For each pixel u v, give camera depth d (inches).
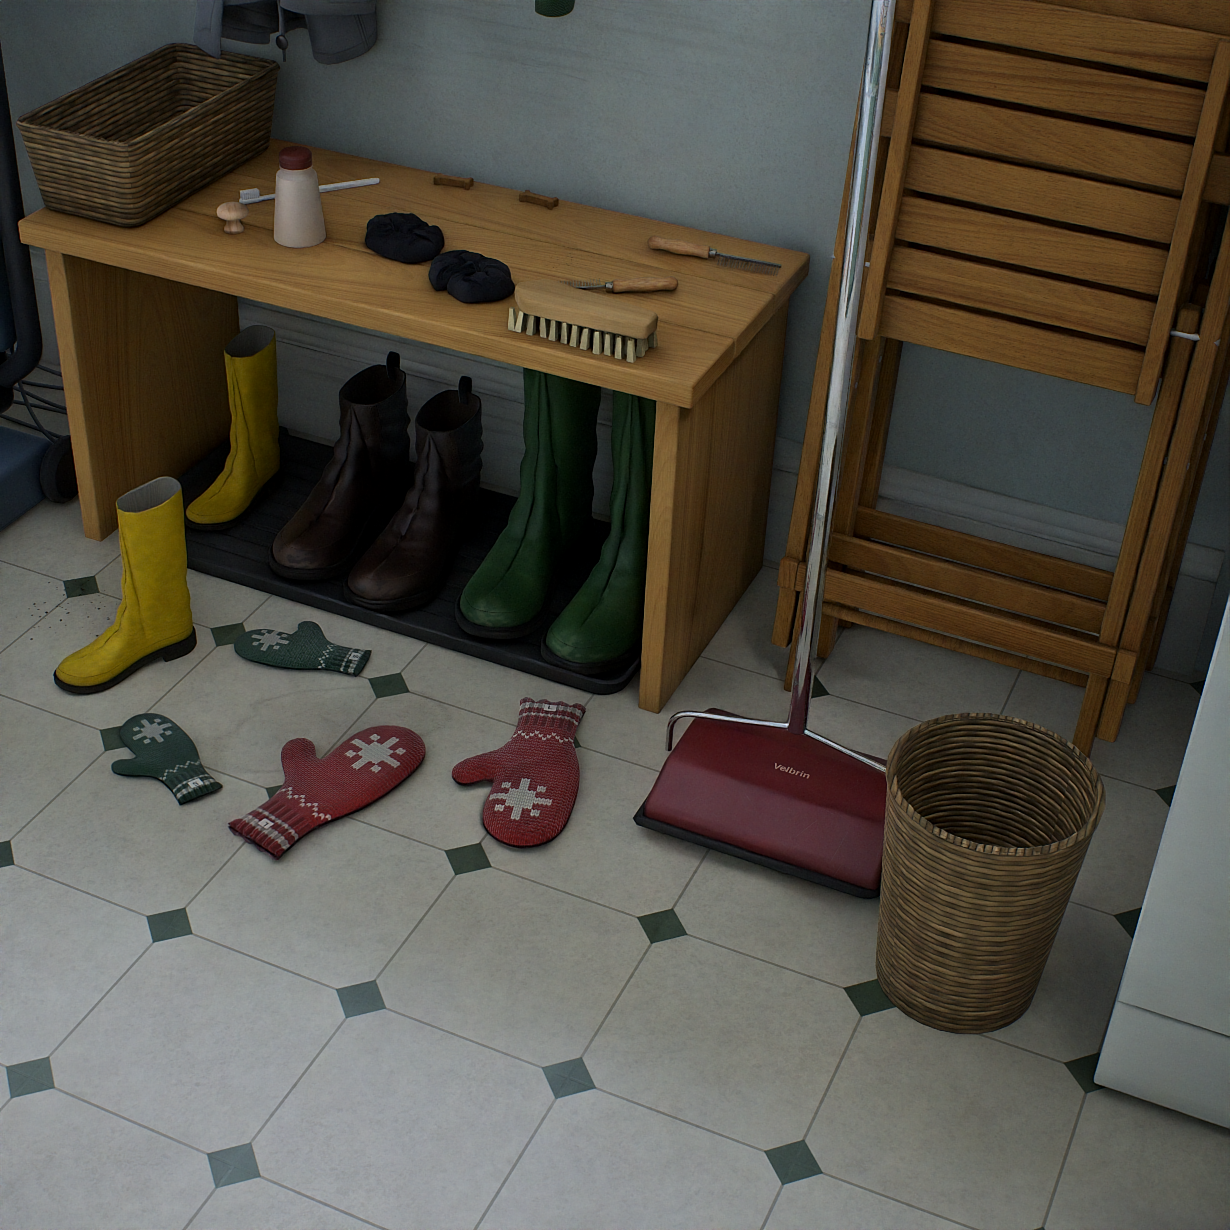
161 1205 65.30
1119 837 83.09
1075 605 85.54
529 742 85.48
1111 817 84.17
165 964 74.68
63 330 92.06
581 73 90.51
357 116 97.11
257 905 77.60
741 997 74.48
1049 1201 66.90
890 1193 66.97
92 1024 71.95
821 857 78.62
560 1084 70.52
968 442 92.25
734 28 86.08
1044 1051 72.72
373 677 90.48
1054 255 77.27
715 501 88.05
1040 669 85.04
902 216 79.23
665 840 81.84
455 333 81.33
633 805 83.64
